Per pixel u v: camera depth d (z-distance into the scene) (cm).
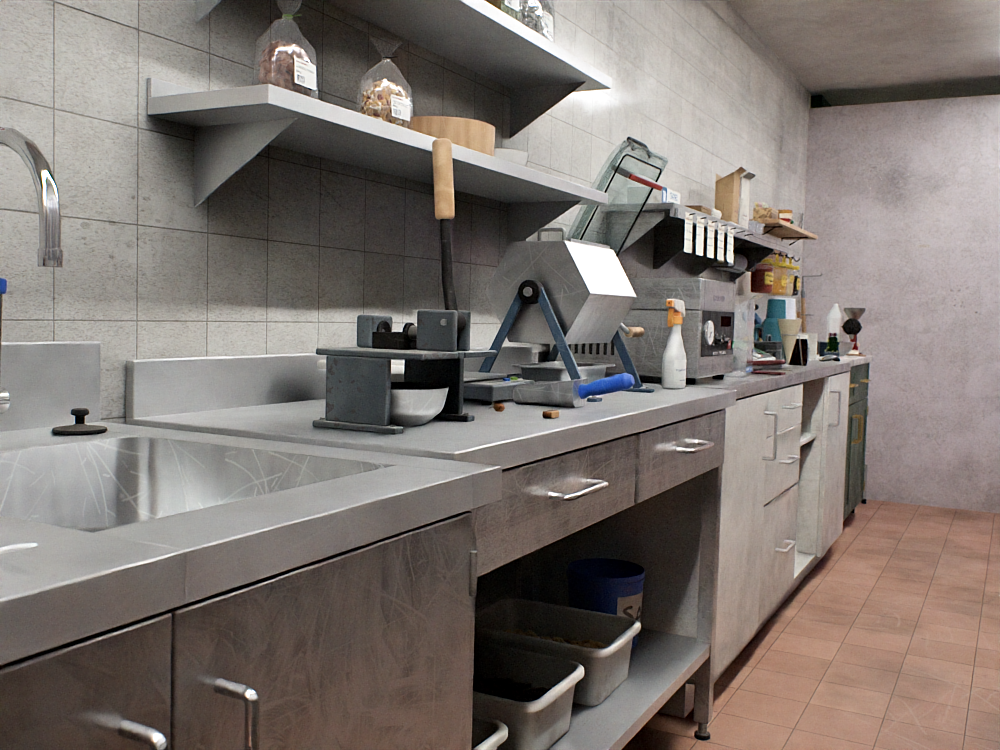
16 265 134.6
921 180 577.4
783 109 544.7
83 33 142.2
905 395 586.0
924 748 248.7
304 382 186.9
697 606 259.4
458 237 239.2
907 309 583.7
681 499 260.3
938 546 476.2
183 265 161.4
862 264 594.7
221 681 74.8
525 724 176.7
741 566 283.3
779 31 480.5
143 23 151.6
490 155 201.7
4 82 131.7
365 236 205.5
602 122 315.8
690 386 258.1
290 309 185.6
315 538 83.8
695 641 250.6
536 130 274.0
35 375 135.6
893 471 590.8
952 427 574.5
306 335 190.1
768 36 489.4
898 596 386.9
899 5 436.4
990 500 566.5
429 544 101.6
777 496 324.4
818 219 605.8
